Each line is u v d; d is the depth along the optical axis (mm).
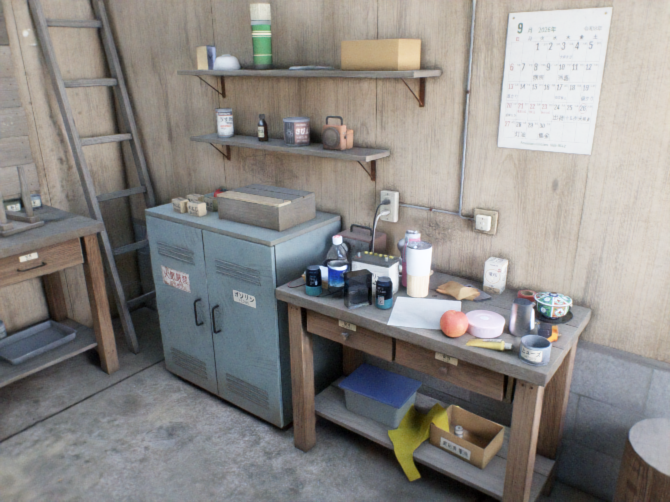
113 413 2535
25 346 2789
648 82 1554
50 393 2695
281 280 2135
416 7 1910
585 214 1759
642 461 1551
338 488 2075
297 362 2131
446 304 1870
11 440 2365
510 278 1982
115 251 2969
